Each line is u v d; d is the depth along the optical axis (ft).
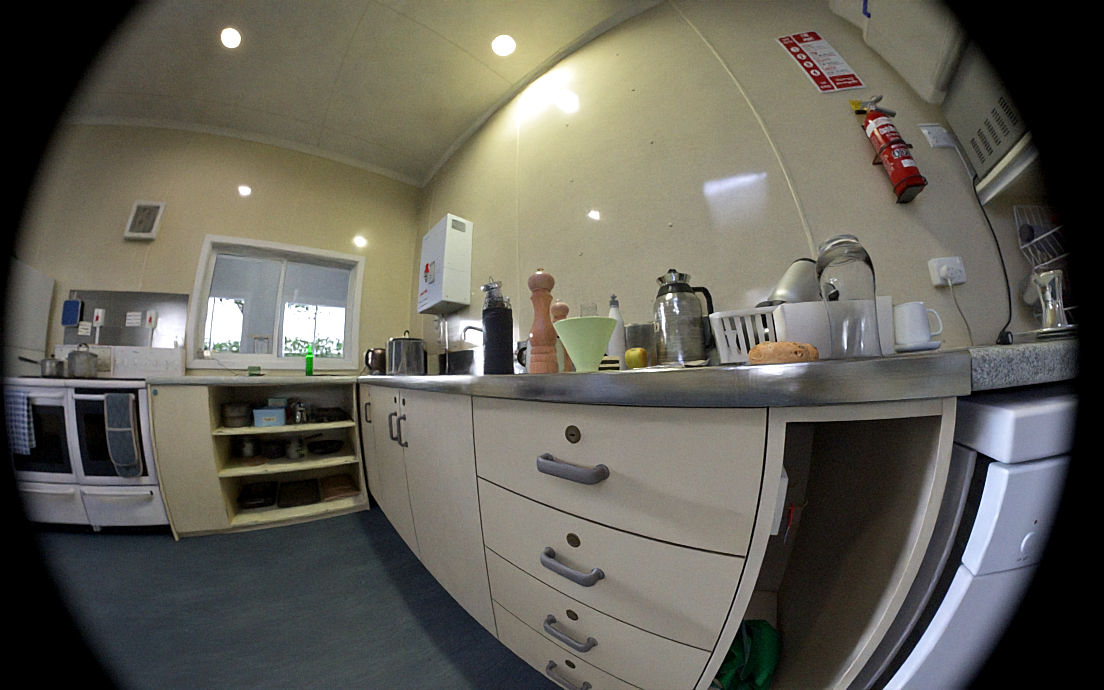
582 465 1.148
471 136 5.752
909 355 0.310
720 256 2.221
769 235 1.857
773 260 1.859
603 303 3.175
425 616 2.113
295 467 3.541
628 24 2.482
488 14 2.494
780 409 0.633
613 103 2.915
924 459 0.279
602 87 3.014
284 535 2.866
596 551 1.067
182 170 2.023
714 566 0.707
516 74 4.051
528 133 4.179
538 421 1.336
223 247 3.508
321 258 5.614
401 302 7.418
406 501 2.855
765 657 0.774
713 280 2.287
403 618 2.010
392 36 2.526
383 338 6.963
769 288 1.909
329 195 5.492
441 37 2.847
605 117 3.031
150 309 2.035
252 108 2.569
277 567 2.100
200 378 2.288
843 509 0.788
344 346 6.304
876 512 0.482
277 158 4.083
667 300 2.109
